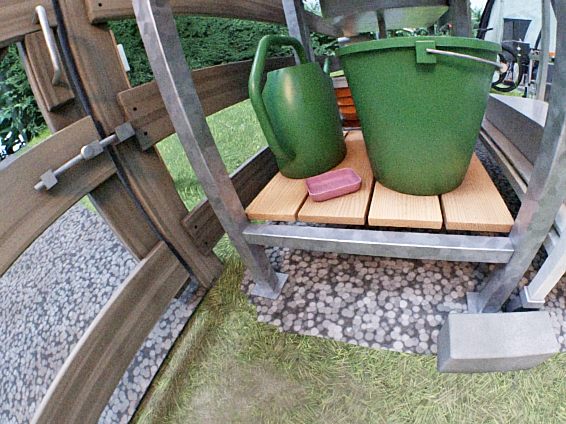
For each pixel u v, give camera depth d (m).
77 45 0.169
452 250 0.304
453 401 0.280
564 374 0.230
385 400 0.312
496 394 0.262
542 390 0.231
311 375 0.370
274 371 0.384
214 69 0.476
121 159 0.314
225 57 5.450
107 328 0.276
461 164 0.332
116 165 0.323
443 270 0.497
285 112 0.417
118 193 0.325
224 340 0.449
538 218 0.219
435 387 0.308
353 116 0.911
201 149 0.310
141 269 0.363
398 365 0.357
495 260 0.290
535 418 0.201
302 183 0.492
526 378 0.261
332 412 0.310
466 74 0.218
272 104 0.414
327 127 0.468
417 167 0.338
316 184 0.465
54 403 0.137
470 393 0.281
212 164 0.336
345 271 0.556
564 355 0.256
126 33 2.413
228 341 0.447
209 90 0.477
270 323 0.472
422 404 0.291
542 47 0.490
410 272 0.515
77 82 0.208
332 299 0.498
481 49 0.192
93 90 0.228
